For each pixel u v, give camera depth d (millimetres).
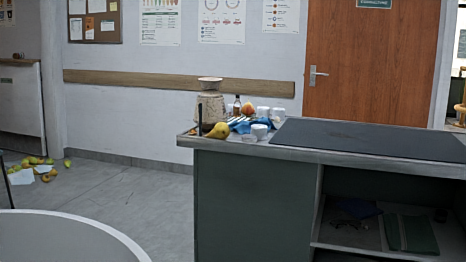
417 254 1339
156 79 3300
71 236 431
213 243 1561
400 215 1615
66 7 3433
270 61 2989
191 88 3219
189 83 3215
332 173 1869
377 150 1341
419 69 2533
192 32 3129
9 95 3696
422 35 2479
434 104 2596
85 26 3410
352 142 1441
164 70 3281
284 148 1343
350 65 2664
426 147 1399
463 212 1554
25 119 3682
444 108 2580
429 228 1468
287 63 2953
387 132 1626
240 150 1395
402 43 2529
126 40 3330
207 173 1497
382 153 1305
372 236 1477
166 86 3286
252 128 1458
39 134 3654
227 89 3125
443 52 2492
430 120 2627
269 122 1618
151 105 3394
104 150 3664
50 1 3317
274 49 2959
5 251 434
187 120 3318
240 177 1458
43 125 3654
